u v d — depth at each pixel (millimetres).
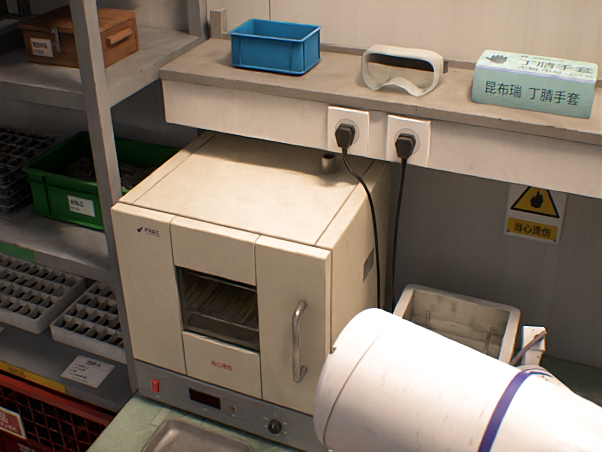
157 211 1337
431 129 1278
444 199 1623
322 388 557
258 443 1467
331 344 1311
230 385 1430
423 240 1694
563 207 1508
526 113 1226
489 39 1423
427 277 1735
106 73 1441
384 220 1536
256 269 1264
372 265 1500
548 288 1613
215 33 1629
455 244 1663
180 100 1477
